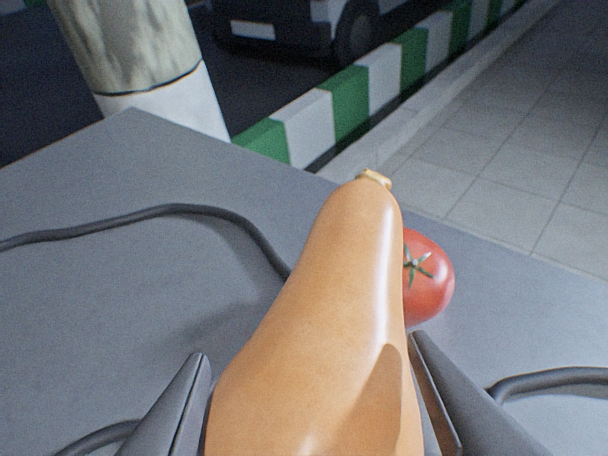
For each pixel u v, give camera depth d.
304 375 0.101
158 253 0.334
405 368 0.115
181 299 0.294
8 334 0.288
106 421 0.232
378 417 0.099
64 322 0.290
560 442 0.197
